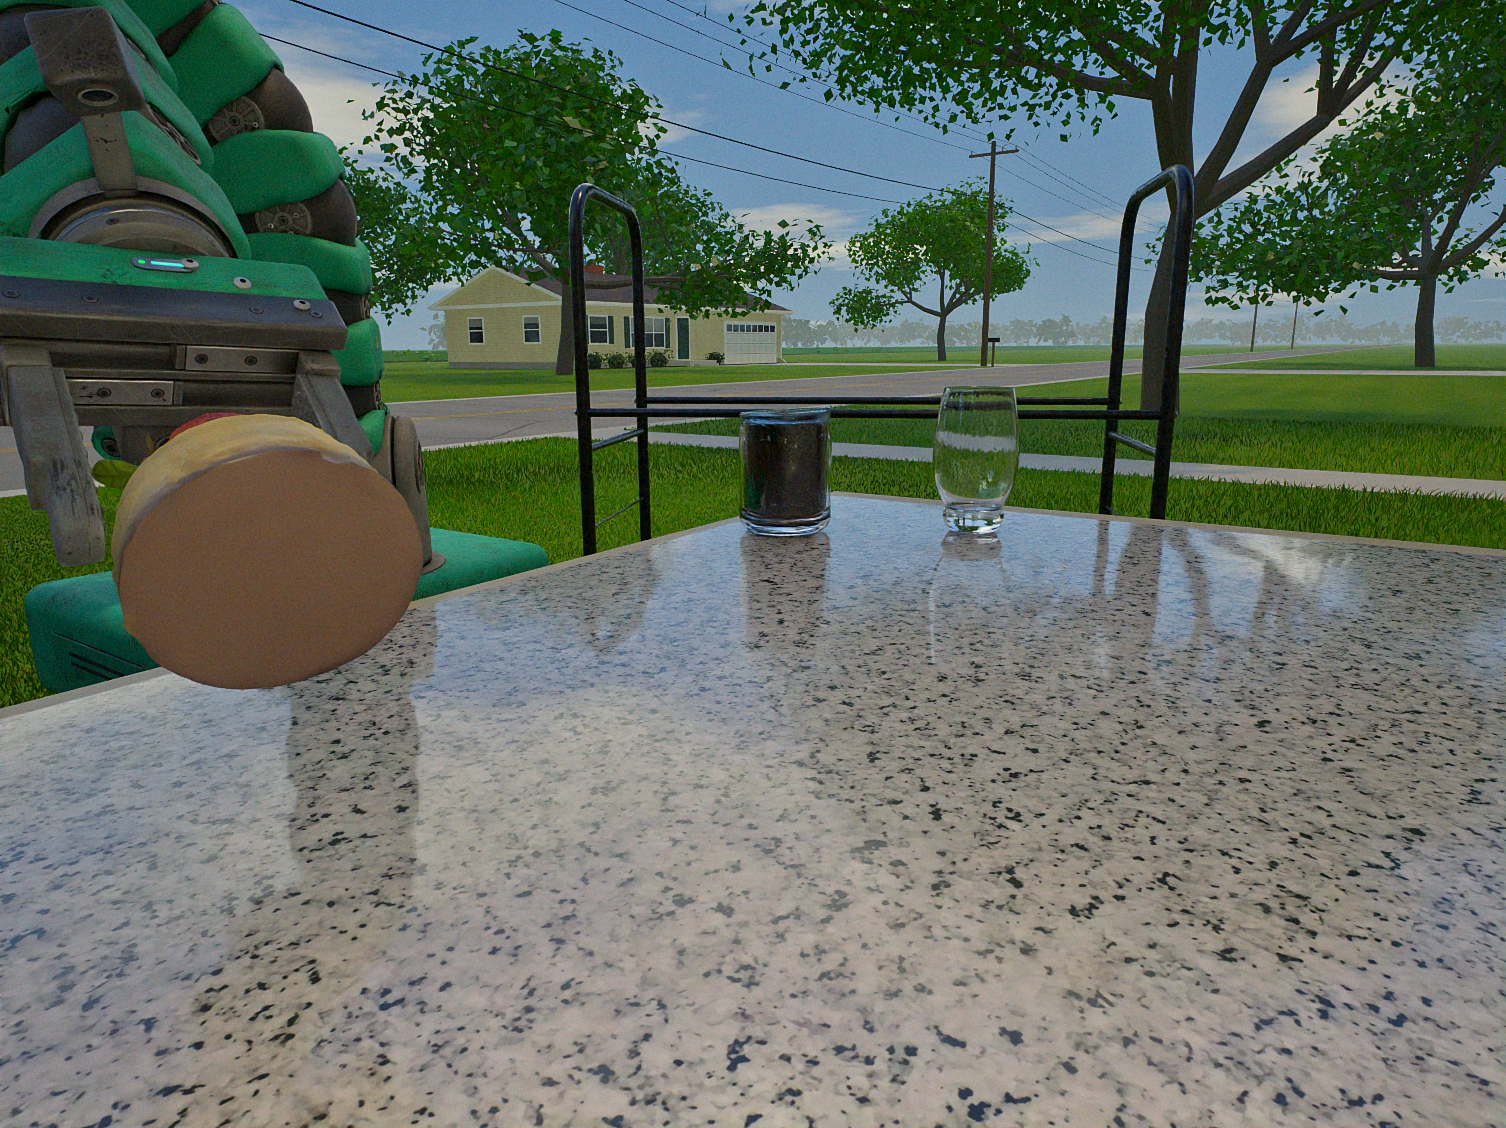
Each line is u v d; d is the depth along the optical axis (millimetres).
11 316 296
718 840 356
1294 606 667
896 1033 255
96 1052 250
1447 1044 250
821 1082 239
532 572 787
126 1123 227
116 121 325
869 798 388
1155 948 291
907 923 304
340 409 346
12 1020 263
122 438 351
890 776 408
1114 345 2291
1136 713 476
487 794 394
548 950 292
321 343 359
